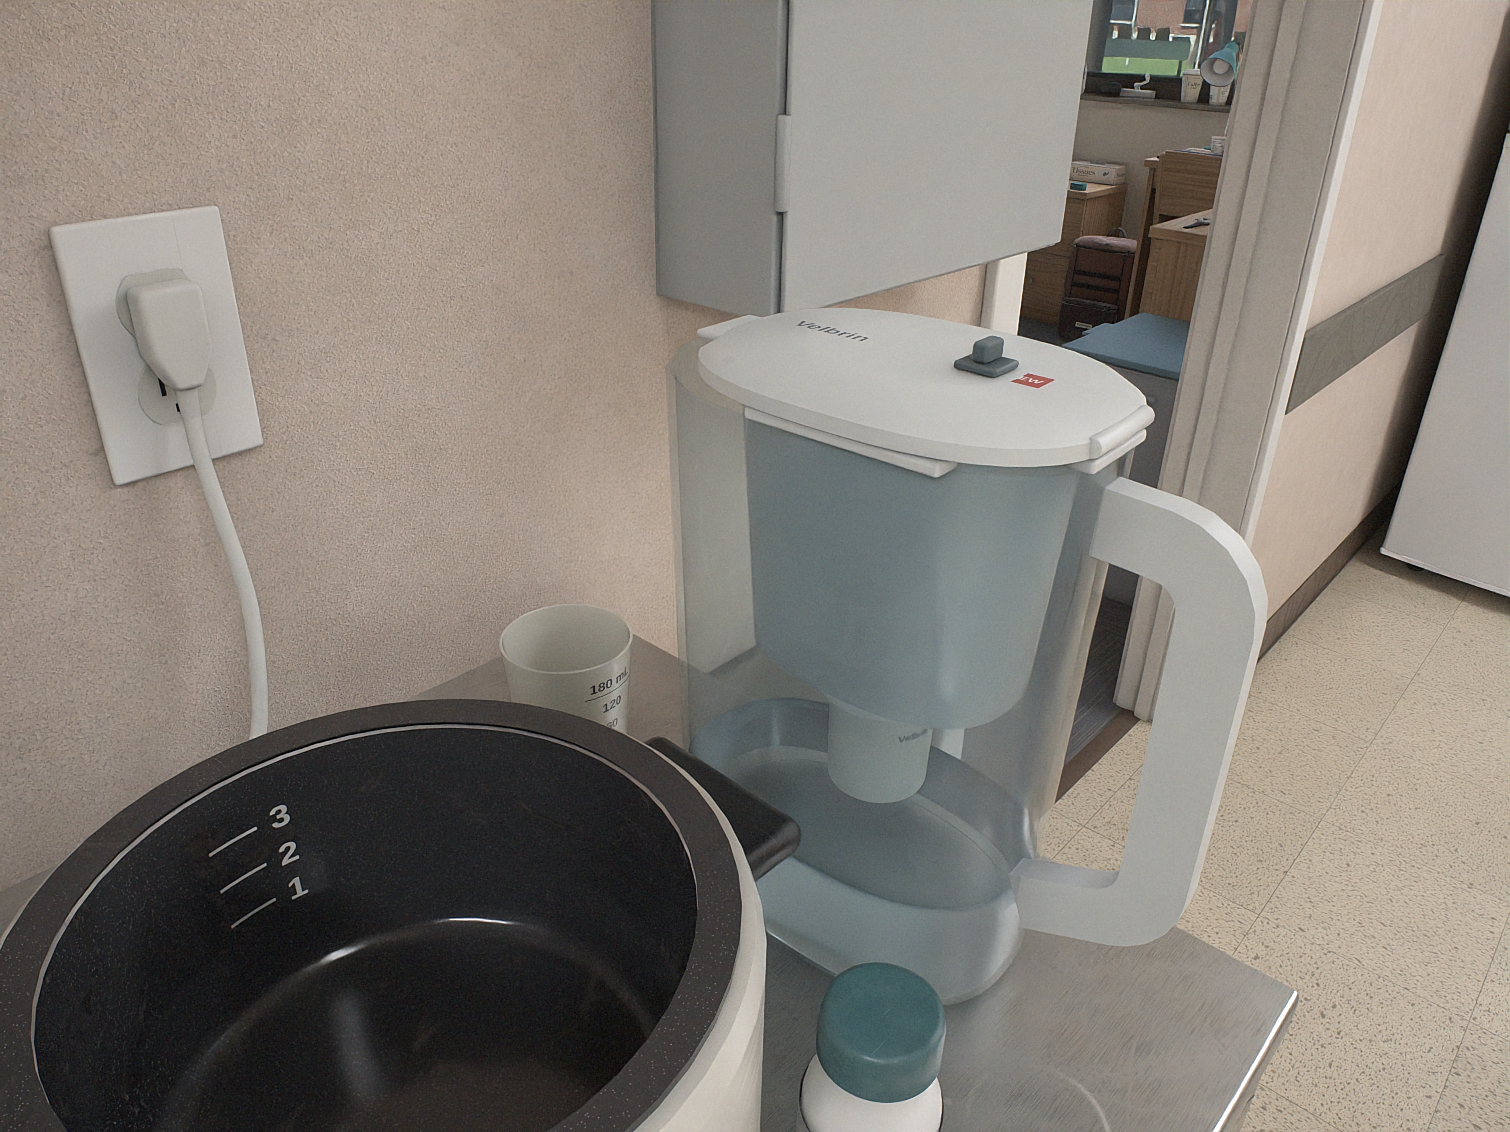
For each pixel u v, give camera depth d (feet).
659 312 2.282
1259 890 5.675
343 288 1.744
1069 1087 1.321
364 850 1.250
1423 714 7.122
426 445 1.961
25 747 1.600
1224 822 6.151
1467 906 5.575
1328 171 5.295
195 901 1.111
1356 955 5.280
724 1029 0.858
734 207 2.033
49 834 1.670
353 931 1.272
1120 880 1.257
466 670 2.208
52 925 0.923
